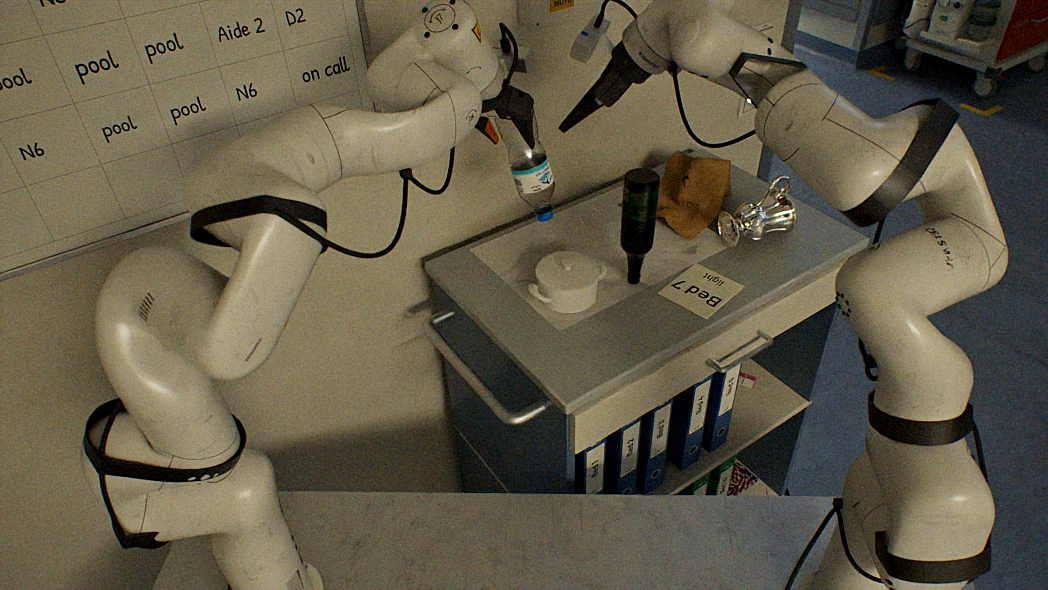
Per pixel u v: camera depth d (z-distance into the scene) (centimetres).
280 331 72.4
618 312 132.2
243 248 66.5
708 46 84.9
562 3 132.7
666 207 156.8
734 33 86.3
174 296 69.2
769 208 143.4
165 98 106.6
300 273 70.7
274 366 143.6
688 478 160.5
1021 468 222.4
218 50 107.3
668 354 125.4
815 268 140.5
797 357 173.4
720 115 182.1
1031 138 373.5
